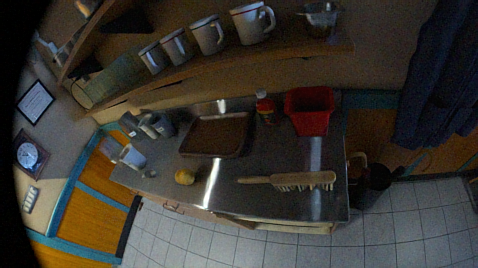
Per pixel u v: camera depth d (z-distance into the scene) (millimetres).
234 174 612
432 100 530
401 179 1296
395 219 1152
